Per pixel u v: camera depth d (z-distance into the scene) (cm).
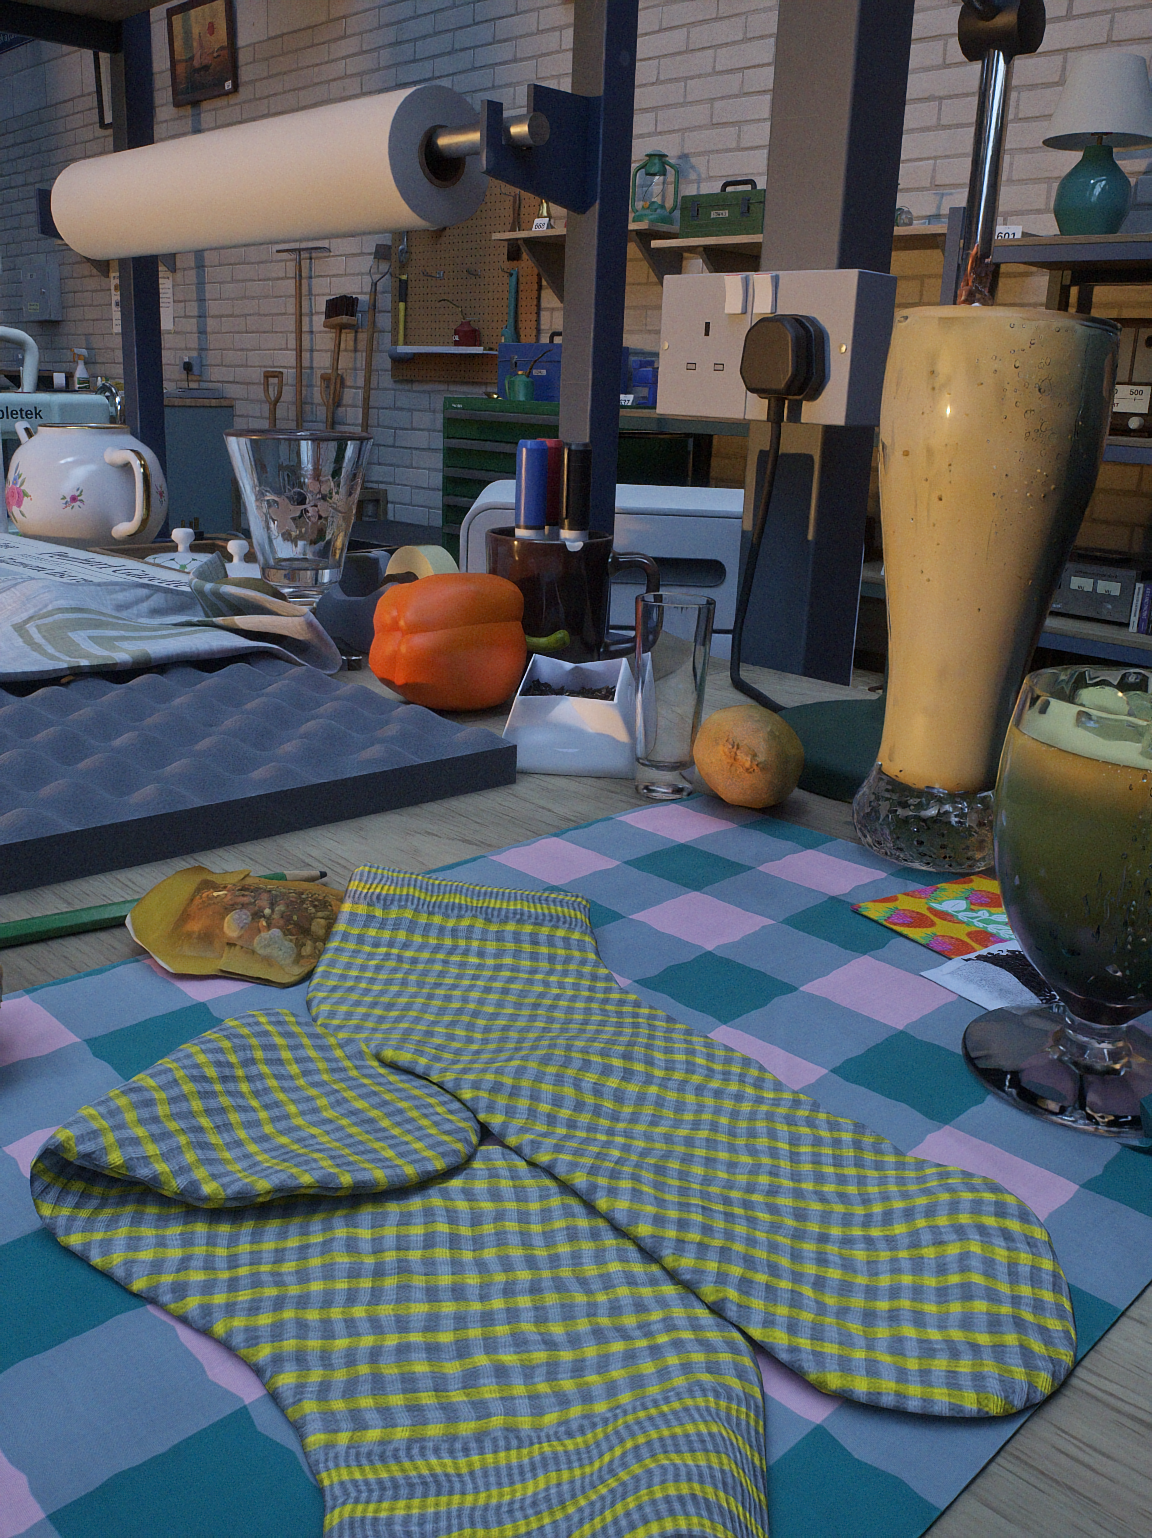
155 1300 24.3
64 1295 24.6
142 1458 20.9
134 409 129.3
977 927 43.4
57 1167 26.6
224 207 94.3
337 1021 34.8
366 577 89.0
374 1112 29.8
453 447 426.1
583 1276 25.2
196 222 98.3
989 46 53.2
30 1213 27.0
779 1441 21.9
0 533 111.9
